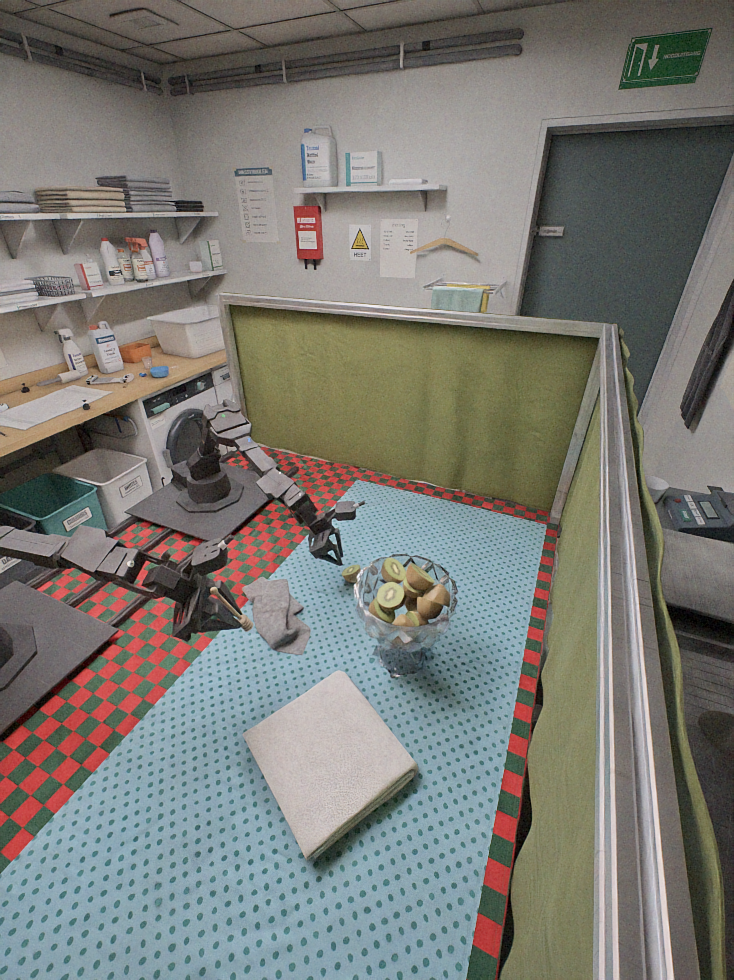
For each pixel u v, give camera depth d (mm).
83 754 790
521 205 2343
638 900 181
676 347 2384
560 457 1311
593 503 804
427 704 865
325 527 1045
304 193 2757
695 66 1859
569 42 1973
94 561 640
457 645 982
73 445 2721
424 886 633
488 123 2228
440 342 1297
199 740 809
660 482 1465
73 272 2502
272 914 608
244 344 1611
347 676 882
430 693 882
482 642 989
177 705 866
